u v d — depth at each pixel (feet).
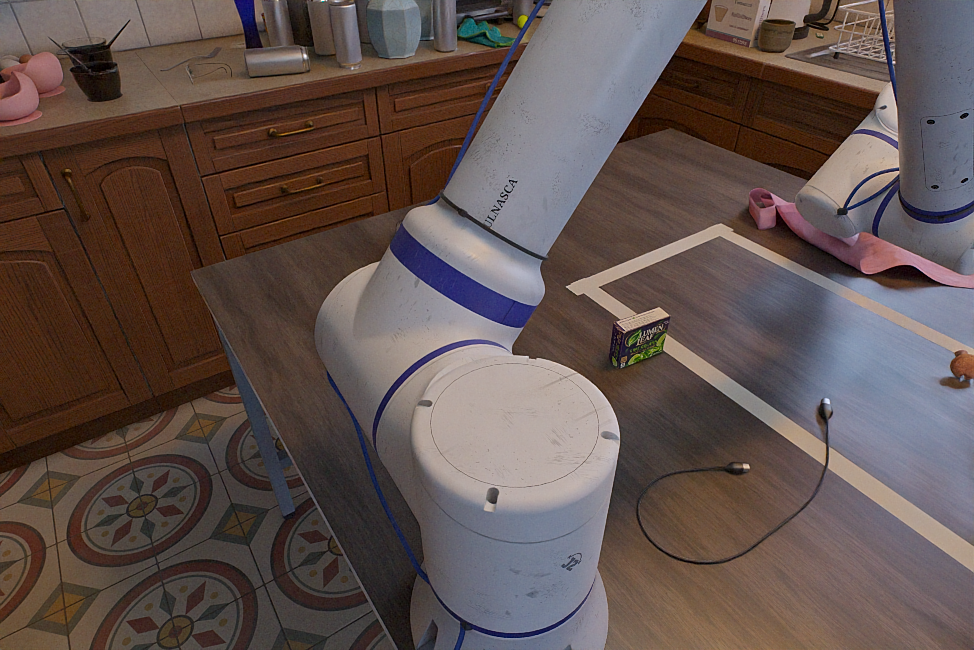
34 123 4.348
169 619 4.548
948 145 2.139
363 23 5.942
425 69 5.583
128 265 5.128
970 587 2.131
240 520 5.220
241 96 4.833
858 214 2.817
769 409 2.814
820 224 3.041
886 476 2.510
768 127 5.686
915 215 2.526
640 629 2.025
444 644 1.796
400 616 2.066
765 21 5.696
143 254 5.124
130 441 5.931
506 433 1.469
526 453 1.420
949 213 2.433
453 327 1.797
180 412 6.234
